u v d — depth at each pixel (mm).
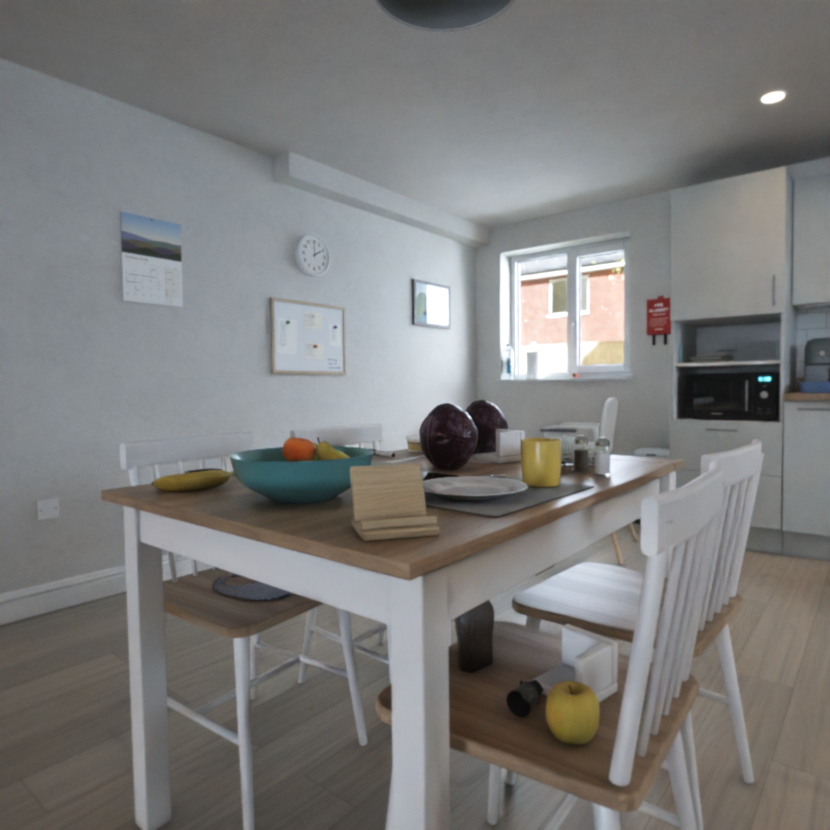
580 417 4536
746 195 3234
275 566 925
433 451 1424
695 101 2783
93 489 2662
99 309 2668
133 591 1229
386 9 1537
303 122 2965
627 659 1060
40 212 2473
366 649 1686
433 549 742
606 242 4522
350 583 817
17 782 1409
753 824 1249
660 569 675
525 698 909
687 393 3542
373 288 4086
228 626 1229
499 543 845
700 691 1435
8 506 2402
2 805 1330
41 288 2482
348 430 2036
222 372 3170
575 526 1099
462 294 4938
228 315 3193
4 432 2386
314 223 3657
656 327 4107
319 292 3700
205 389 3093
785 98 2757
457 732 841
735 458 1120
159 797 1258
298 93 2673
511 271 5061
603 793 716
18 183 2407
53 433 2529
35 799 1350
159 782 1258
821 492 3070
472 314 5062
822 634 2200
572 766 762
